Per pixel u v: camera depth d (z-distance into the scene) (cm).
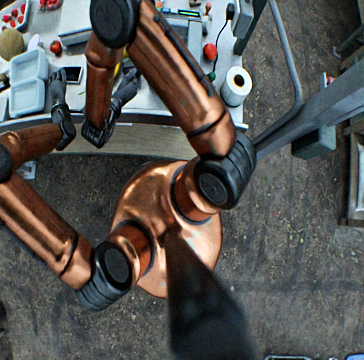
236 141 30.8
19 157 37.7
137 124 124.6
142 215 53.7
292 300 137.5
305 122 30.0
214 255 51.9
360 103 16.5
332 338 128.9
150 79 28.4
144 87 66.6
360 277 115.1
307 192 123.8
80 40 66.0
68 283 38.2
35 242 33.9
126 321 173.3
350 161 99.7
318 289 129.7
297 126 33.0
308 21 95.7
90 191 165.5
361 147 90.7
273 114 122.8
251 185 136.0
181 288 12.5
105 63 31.1
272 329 144.6
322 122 26.7
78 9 59.2
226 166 30.0
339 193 114.4
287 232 132.7
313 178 120.6
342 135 106.0
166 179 51.3
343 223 110.9
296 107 30.8
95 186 164.1
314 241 126.8
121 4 20.1
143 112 63.1
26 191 34.2
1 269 200.0
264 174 132.1
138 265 47.0
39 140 43.6
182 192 44.9
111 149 130.6
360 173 94.6
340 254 119.7
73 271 36.3
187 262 16.6
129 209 54.7
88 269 37.5
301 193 125.5
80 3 58.6
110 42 25.8
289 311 139.1
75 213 171.0
